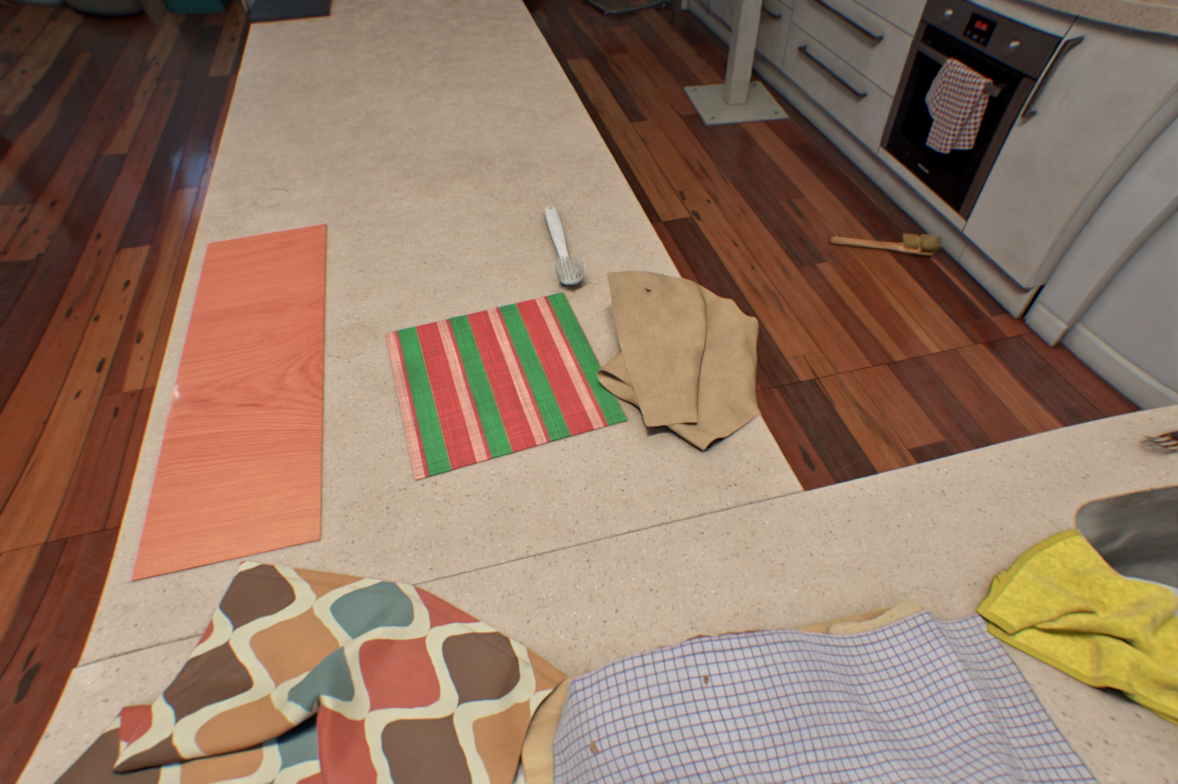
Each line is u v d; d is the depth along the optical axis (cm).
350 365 97.6
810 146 321.3
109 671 68.1
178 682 66.6
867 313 238.2
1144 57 181.1
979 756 55.2
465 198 127.9
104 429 208.4
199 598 73.2
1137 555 99.0
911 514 78.7
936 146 237.0
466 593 73.1
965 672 61.0
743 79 340.5
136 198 302.6
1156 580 98.2
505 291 108.6
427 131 146.9
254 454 86.5
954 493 80.5
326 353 99.4
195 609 72.3
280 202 128.4
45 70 392.2
